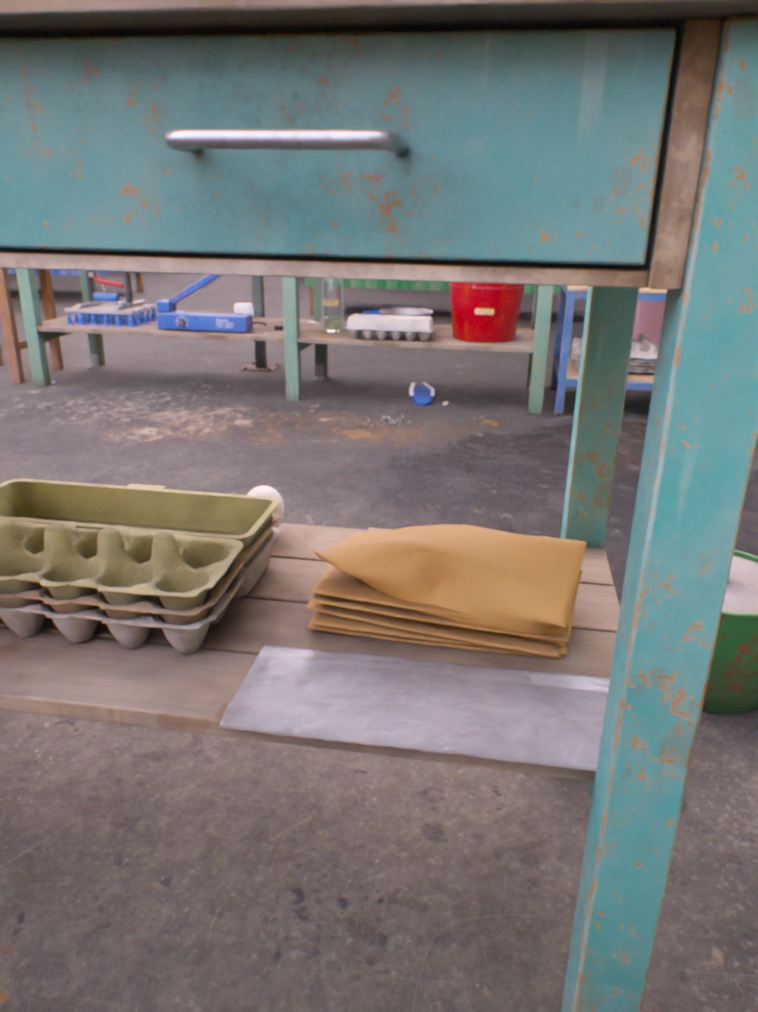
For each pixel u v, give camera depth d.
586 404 0.787
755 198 0.332
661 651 0.418
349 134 0.322
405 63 0.340
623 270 0.361
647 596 0.408
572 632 0.667
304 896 0.763
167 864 0.797
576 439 0.802
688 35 0.320
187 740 0.981
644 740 0.440
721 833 0.849
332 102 0.351
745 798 0.901
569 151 0.343
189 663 0.612
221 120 0.361
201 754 0.957
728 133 0.325
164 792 0.894
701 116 0.330
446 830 0.847
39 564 0.646
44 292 3.007
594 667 0.616
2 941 0.711
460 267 0.372
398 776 0.926
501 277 0.370
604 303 0.749
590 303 0.753
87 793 0.890
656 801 0.454
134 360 3.336
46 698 0.566
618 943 0.499
